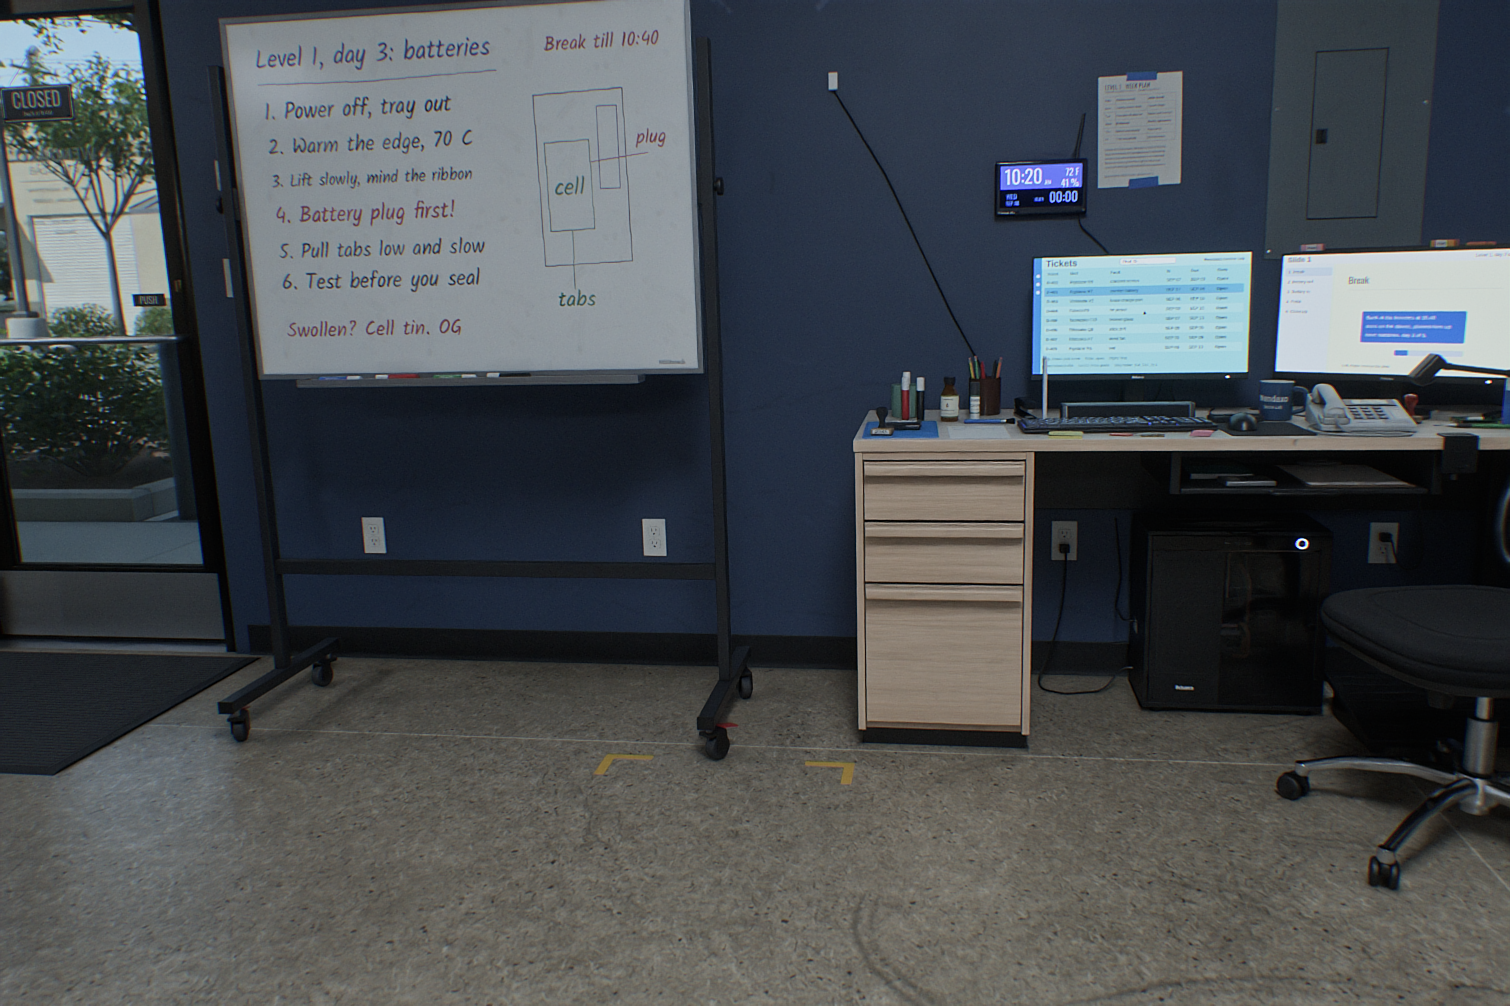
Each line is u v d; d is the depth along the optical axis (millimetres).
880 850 2374
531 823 2534
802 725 3043
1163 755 2796
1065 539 3294
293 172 2937
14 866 2406
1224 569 3126
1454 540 3143
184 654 3778
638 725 3073
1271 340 3114
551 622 3586
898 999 1886
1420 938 2016
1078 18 3033
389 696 3341
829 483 3370
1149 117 3052
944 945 2034
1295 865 2271
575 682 3415
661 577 2992
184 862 2403
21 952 2090
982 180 3146
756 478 3400
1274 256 3070
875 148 3171
